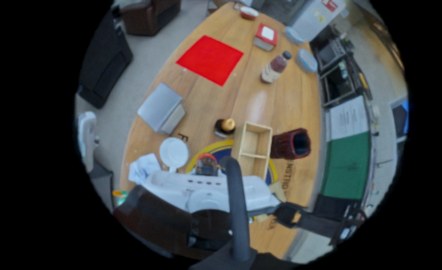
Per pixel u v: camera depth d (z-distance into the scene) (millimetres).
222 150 410
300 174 479
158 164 298
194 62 483
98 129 614
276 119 527
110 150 647
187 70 461
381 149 781
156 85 395
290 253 745
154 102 258
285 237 330
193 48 505
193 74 465
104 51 426
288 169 468
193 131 398
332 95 1748
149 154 313
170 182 131
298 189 450
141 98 980
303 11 1749
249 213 111
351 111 1272
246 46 622
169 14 1235
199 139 396
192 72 466
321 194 1240
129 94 928
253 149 443
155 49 1195
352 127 1184
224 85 496
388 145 653
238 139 380
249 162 421
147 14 799
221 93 480
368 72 1319
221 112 455
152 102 256
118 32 526
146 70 1080
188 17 1573
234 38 616
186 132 388
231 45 588
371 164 648
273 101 554
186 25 1493
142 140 317
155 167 286
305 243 729
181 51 479
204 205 115
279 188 412
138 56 1077
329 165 1345
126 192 197
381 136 859
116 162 646
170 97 278
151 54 1156
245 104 499
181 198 102
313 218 178
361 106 1070
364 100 1053
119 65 792
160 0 756
